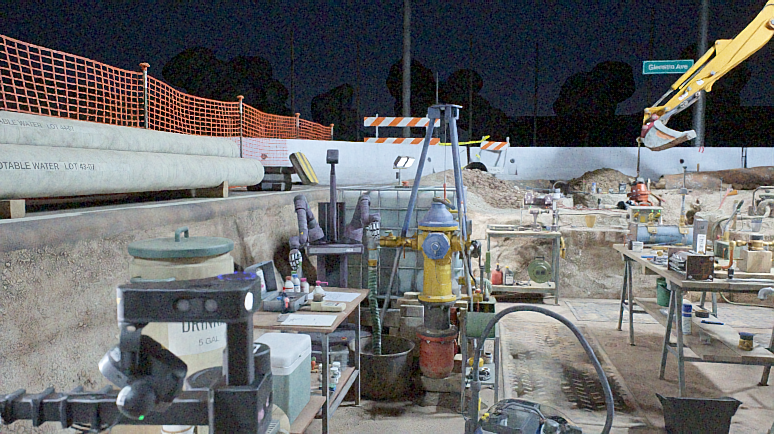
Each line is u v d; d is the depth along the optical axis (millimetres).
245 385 890
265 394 931
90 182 3295
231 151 6207
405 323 4597
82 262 2790
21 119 3420
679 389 3868
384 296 5186
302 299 3383
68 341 2696
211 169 4734
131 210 3322
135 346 802
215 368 1085
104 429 939
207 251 1703
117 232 3054
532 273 6831
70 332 2711
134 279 1629
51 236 2587
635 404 3814
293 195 5964
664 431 3427
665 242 5322
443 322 3982
